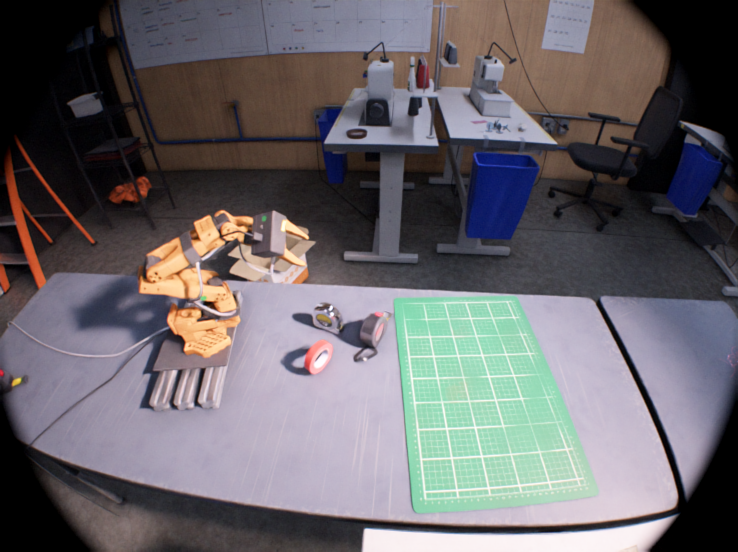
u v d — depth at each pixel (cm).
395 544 42.2
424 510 46.8
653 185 279.8
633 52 219.3
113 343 70.3
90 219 258.8
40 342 69.3
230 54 250.2
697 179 187.0
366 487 49.7
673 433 52.8
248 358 67.7
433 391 61.6
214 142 302.4
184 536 100.9
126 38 240.4
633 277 195.8
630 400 58.6
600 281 193.4
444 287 191.3
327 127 204.9
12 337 70.6
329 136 160.7
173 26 235.7
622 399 58.8
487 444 54.0
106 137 282.3
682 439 51.6
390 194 177.8
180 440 54.7
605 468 49.8
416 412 58.6
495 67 179.3
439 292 81.5
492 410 58.5
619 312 75.5
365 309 77.6
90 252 223.2
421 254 214.7
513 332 71.6
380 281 195.8
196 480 49.9
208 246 53.1
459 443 54.3
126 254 220.0
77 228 249.0
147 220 253.1
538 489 48.2
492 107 183.6
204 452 53.4
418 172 307.3
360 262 209.3
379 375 64.5
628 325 72.4
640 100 242.6
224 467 51.6
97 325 74.2
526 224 240.2
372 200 268.6
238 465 52.0
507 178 154.1
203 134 297.6
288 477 50.7
